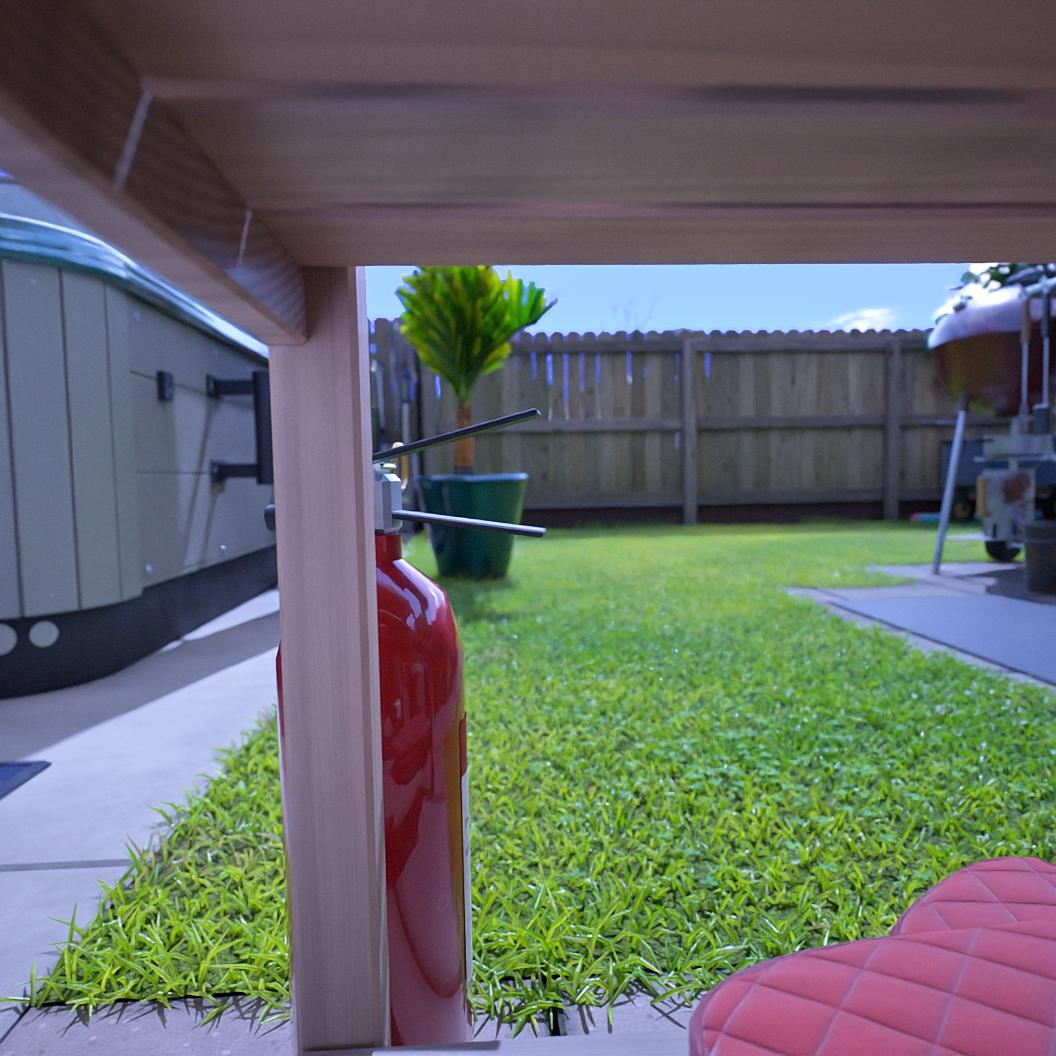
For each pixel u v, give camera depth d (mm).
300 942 326
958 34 150
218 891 730
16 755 1103
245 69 158
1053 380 2535
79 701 1371
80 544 1437
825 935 626
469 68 159
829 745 1045
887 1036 257
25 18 117
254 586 2514
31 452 1371
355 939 327
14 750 1124
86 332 1447
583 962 599
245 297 231
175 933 664
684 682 1386
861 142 199
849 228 270
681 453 5324
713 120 185
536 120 183
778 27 146
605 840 796
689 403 5198
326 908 326
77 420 1429
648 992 575
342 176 214
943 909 337
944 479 5079
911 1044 253
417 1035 442
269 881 744
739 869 752
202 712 1291
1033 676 1399
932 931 322
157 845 823
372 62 156
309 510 315
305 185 220
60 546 1410
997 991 277
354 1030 330
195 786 946
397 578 449
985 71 164
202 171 193
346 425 313
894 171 219
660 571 2971
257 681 1483
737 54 156
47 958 629
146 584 1652
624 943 637
